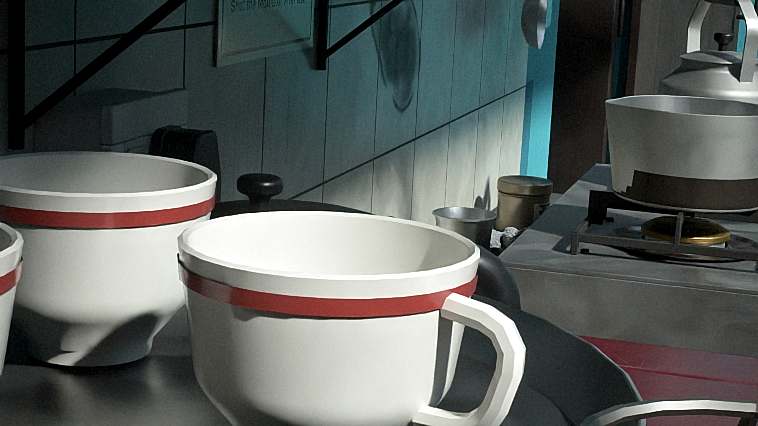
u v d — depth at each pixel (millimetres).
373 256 432
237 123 1081
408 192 1566
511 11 1984
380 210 1470
